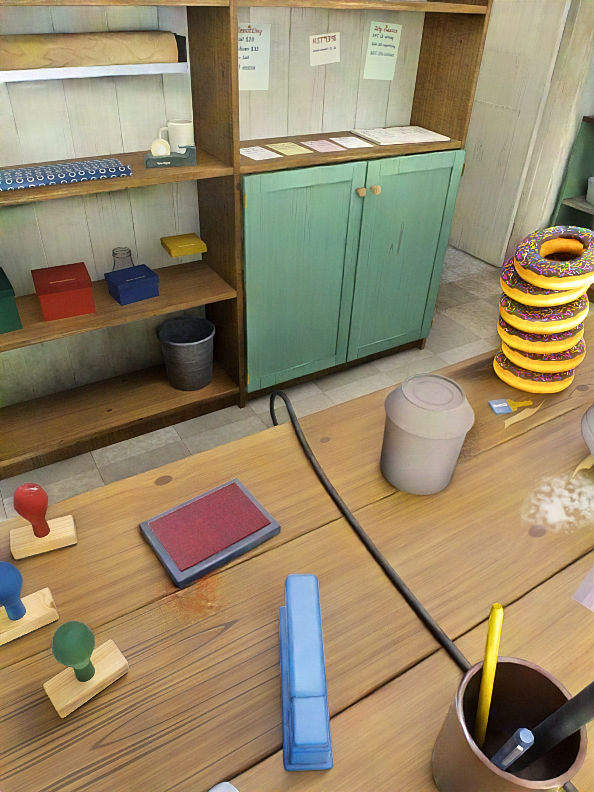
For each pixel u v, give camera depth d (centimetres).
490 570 51.0
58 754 37.5
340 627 46.1
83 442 190.6
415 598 47.7
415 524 55.1
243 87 179.4
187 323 209.7
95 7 147.2
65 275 166.4
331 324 215.0
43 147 159.4
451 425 52.7
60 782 36.2
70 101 156.5
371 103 206.8
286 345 208.8
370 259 207.2
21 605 43.4
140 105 166.7
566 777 29.4
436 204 209.3
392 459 57.2
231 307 194.4
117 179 149.1
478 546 53.2
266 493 57.7
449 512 56.5
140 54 149.6
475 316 283.7
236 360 204.9
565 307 64.6
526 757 34.0
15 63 136.4
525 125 287.1
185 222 194.8
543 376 70.8
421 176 198.2
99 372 209.3
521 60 277.4
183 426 207.1
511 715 37.8
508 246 324.2
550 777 33.6
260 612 46.9
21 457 177.8
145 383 210.7
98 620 45.7
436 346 258.9
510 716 37.9
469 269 330.3
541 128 284.2
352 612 47.2
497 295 304.0
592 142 282.4
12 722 39.0
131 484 58.0
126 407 198.8
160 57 152.8
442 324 275.7
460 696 32.9
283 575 49.9
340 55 190.4
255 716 40.1
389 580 49.9
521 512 56.8
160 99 168.7
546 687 34.4
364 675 42.9
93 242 181.9
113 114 164.2
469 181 328.1
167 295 182.2
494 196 316.7
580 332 67.7
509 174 304.4
